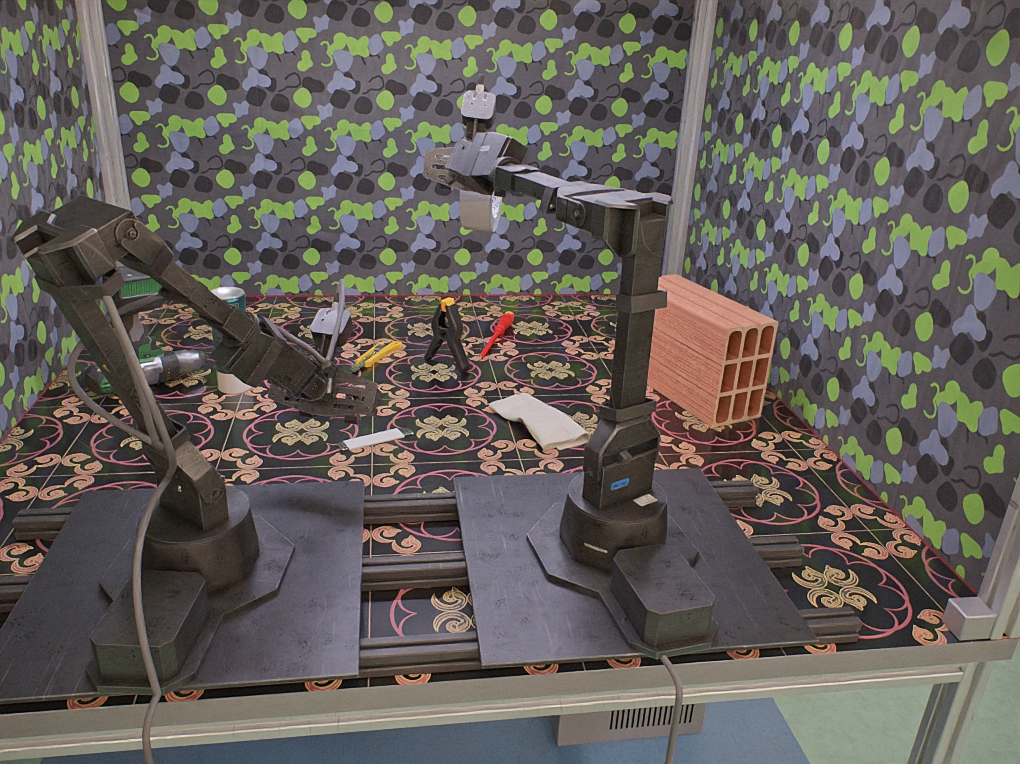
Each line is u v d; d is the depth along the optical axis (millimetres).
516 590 975
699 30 1858
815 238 1443
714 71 1866
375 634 949
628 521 973
